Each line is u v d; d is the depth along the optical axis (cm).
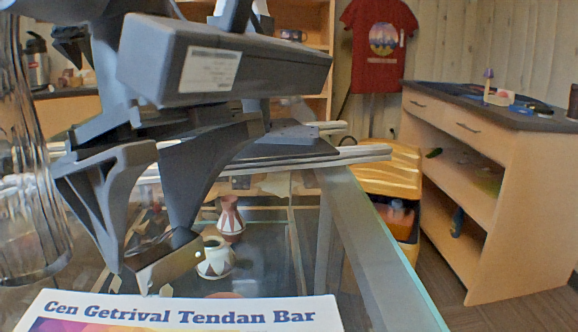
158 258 21.2
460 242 170.4
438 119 168.9
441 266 167.4
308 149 42.1
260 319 19.2
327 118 209.3
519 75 184.0
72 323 17.4
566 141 109.0
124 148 13.5
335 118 249.6
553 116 118.8
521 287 136.7
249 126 20.9
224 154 22.1
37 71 186.3
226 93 13.0
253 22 25.9
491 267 129.3
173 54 9.8
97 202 19.1
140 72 10.5
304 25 221.5
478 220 133.0
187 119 17.8
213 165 22.8
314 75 18.5
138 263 20.5
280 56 14.7
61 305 18.7
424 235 197.5
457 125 150.0
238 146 21.9
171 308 19.7
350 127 252.7
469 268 148.4
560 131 105.0
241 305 20.3
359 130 254.0
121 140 19.7
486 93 126.9
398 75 221.8
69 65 202.9
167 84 10.2
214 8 213.7
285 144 44.0
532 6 162.0
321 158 43.1
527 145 108.5
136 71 10.6
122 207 17.5
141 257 21.2
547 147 109.4
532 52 169.0
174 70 10.2
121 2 17.0
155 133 19.7
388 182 125.0
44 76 191.0
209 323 18.7
